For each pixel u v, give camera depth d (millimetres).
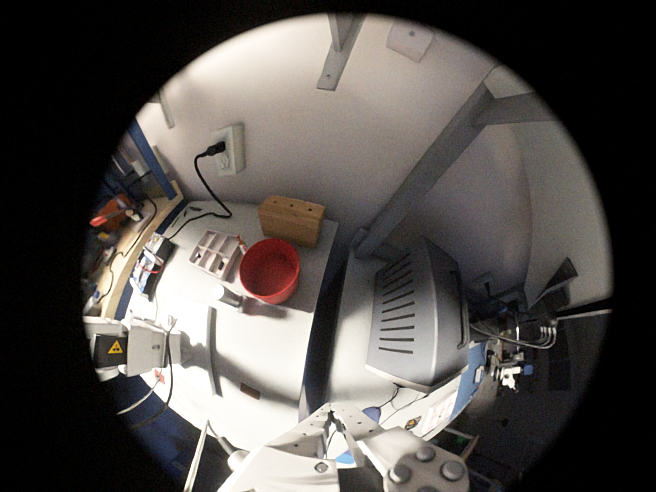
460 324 125
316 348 494
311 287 195
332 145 125
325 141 117
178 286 82
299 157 144
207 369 65
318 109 56
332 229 256
